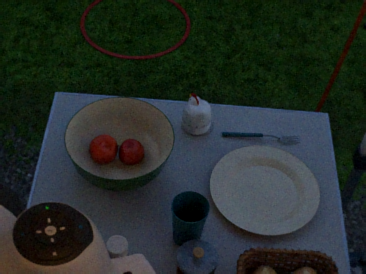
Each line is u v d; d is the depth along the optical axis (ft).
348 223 7.269
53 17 9.454
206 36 9.379
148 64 8.872
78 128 4.582
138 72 8.747
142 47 9.110
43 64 8.732
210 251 3.924
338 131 8.258
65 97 5.075
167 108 5.069
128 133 4.770
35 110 8.133
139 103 4.665
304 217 4.370
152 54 9.021
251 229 4.271
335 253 4.253
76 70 8.692
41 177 4.517
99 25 9.389
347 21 9.915
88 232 1.802
